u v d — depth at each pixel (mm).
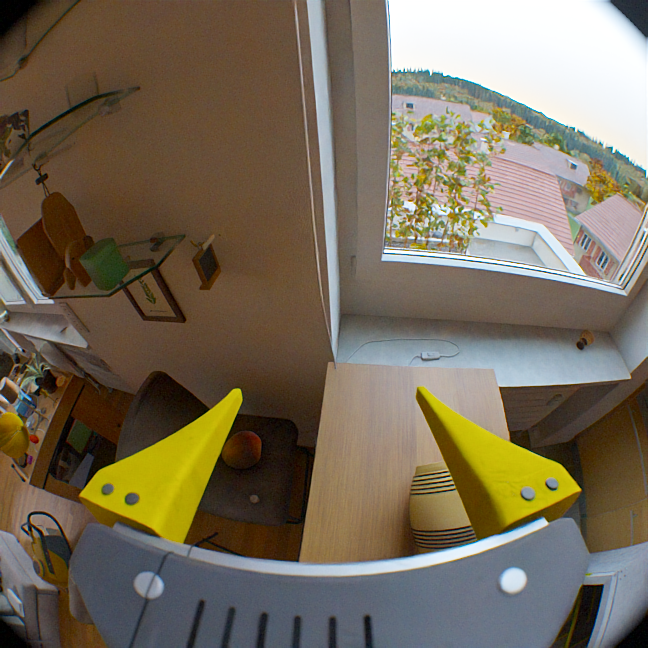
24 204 366
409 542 376
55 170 316
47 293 377
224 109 280
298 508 1274
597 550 518
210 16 155
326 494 460
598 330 774
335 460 507
